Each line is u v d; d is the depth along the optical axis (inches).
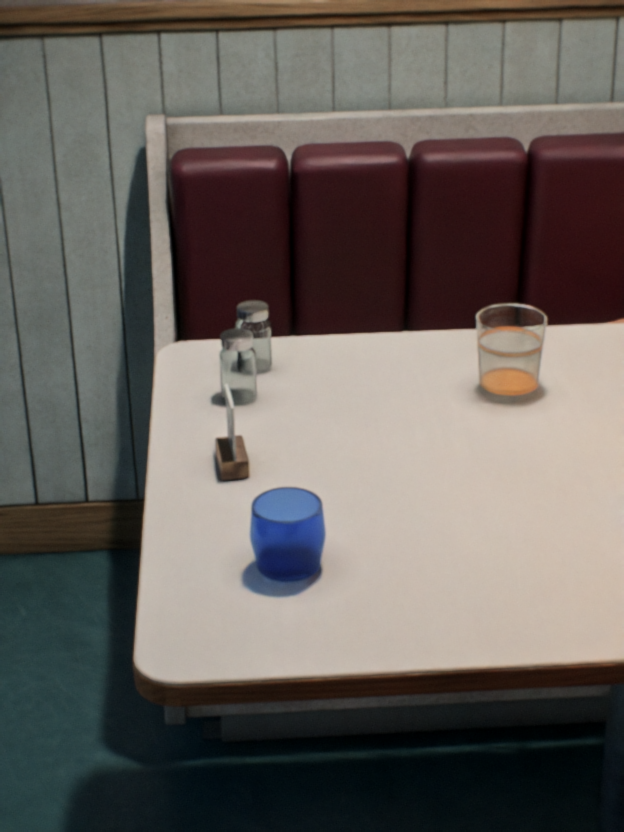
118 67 96.88
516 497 61.00
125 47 96.33
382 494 61.39
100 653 101.34
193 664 51.48
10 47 95.89
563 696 90.52
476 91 99.00
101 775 90.49
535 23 97.22
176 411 68.26
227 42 96.57
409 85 98.56
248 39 96.57
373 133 97.28
